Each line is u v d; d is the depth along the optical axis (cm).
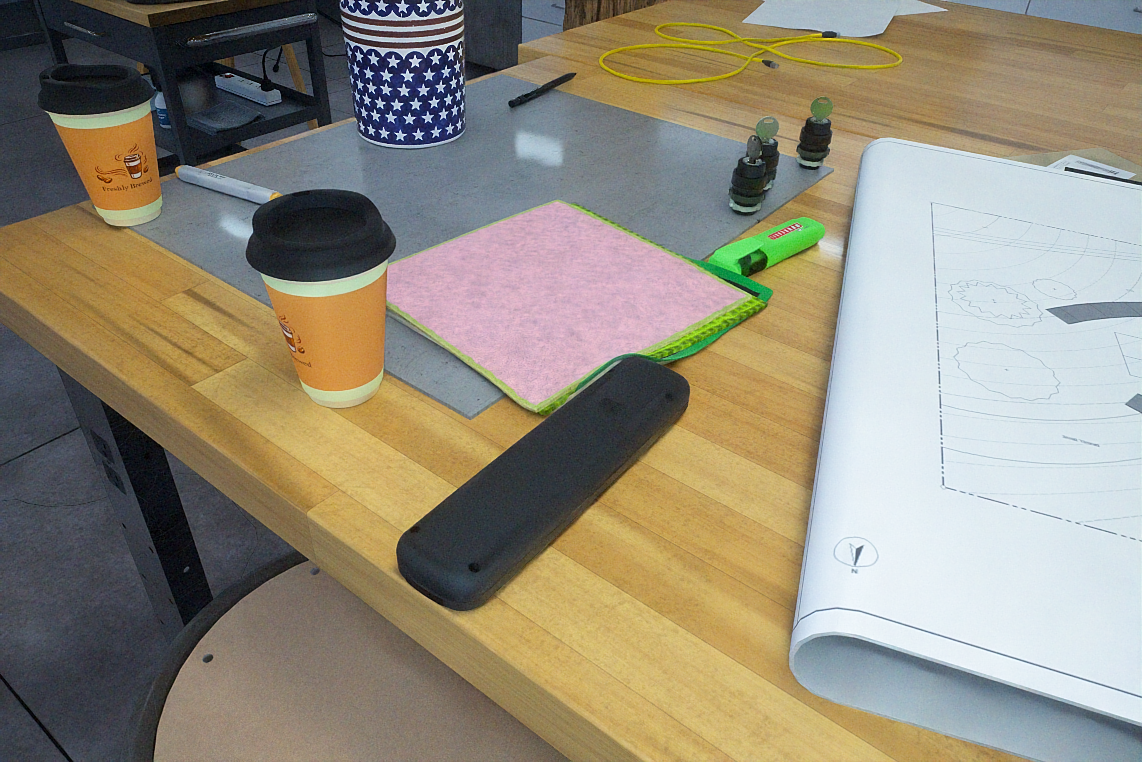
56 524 173.6
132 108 64.4
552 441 46.2
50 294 61.6
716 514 45.7
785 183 81.7
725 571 42.5
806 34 129.0
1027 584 36.8
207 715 60.5
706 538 44.3
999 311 55.6
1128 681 33.3
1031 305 56.6
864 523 38.9
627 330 58.7
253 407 51.8
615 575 42.1
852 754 34.8
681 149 88.0
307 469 47.5
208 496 181.5
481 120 93.0
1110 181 76.8
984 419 45.9
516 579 41.7
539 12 389.6
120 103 63.5
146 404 53.1
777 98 103.6
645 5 286.8
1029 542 38.8
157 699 61.3
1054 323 54.9
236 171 79.7
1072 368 50.8
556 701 36.9
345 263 45.0
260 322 59.5
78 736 136.9
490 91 101.2
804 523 45.4
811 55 119.6
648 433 48.2
